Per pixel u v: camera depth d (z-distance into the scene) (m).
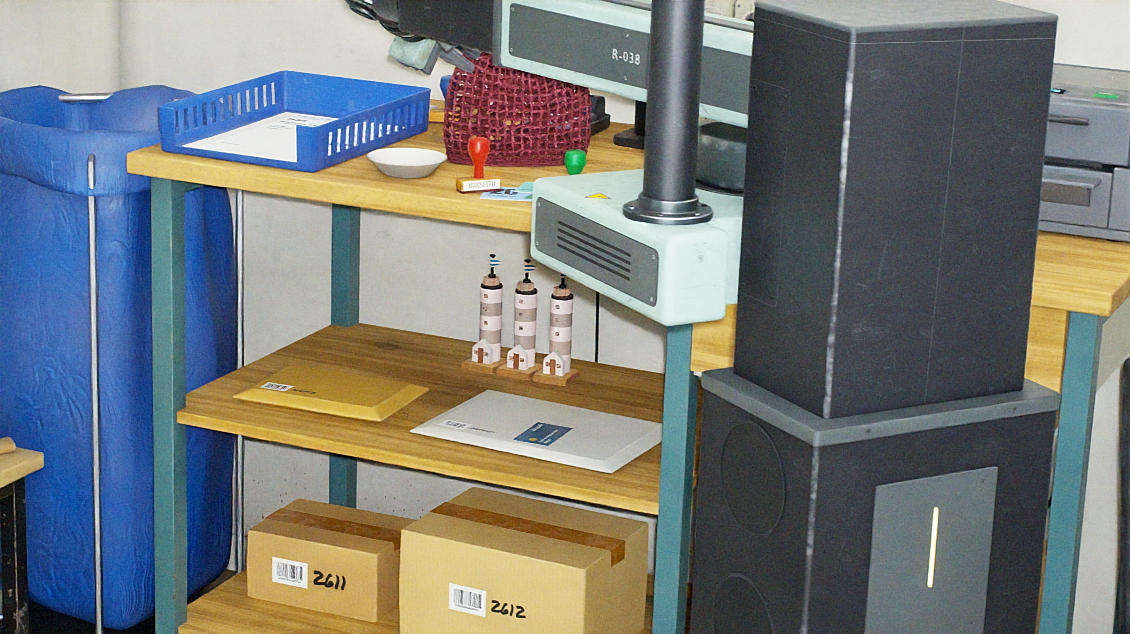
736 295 2.420
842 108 2.206
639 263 2.354
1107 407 3.562
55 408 3.685
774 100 2.301
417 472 4.088
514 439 3.393
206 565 3.921
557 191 2.492
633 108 3.763
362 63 3.944
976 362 2.356
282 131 3.525
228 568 4.293
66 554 3.774
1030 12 2.303
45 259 3.612
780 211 2.312
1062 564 2.987
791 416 2.288
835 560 2.303
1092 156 3.059
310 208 4.051
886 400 2.313
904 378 2.317
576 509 3.649
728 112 2.511
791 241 2.301
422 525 3.562
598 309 3.831
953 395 2.352
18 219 3.614
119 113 3.875
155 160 3.368
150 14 4.092
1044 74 2.303
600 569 3.467
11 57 3.862
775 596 2.342
